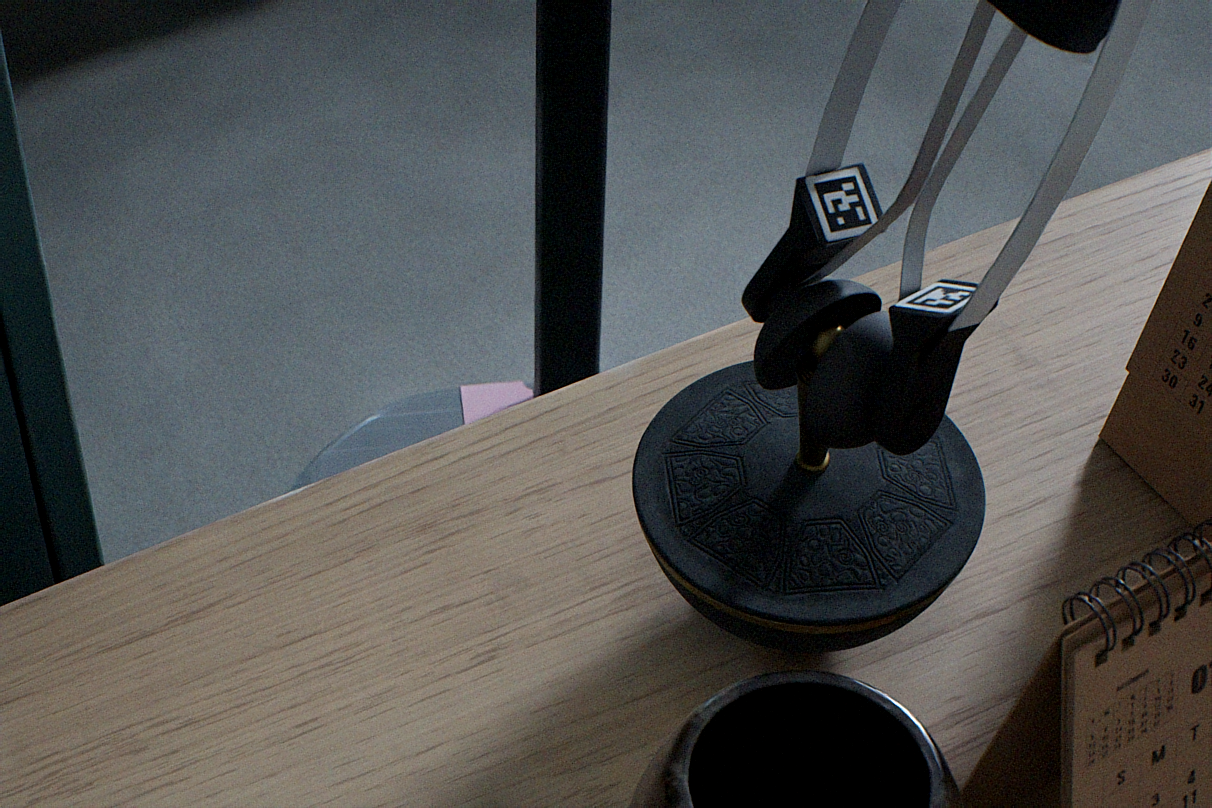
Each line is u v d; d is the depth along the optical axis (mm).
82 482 851
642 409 782
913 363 625
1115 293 809
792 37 2043
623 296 1868
